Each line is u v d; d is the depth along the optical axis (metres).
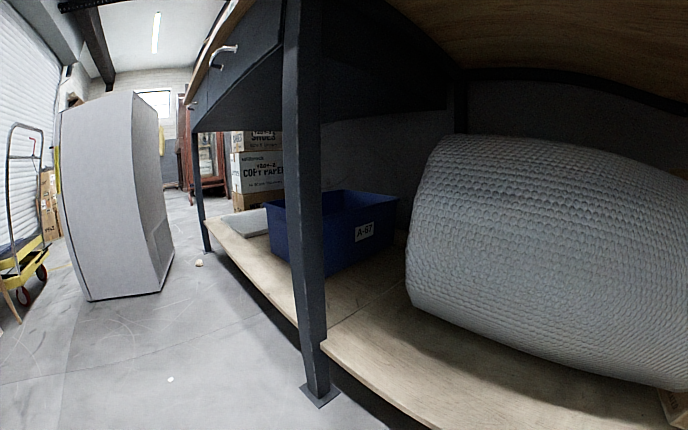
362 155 1.124
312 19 0.236
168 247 1.021
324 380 0.420
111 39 1.536
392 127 0.960
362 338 0.394
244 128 1.097
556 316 0.181
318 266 0.342
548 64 0.389
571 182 0.187
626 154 0.291
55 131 0.332
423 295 0.352
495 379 0.262
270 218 0.720
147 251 0.706
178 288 0.823
